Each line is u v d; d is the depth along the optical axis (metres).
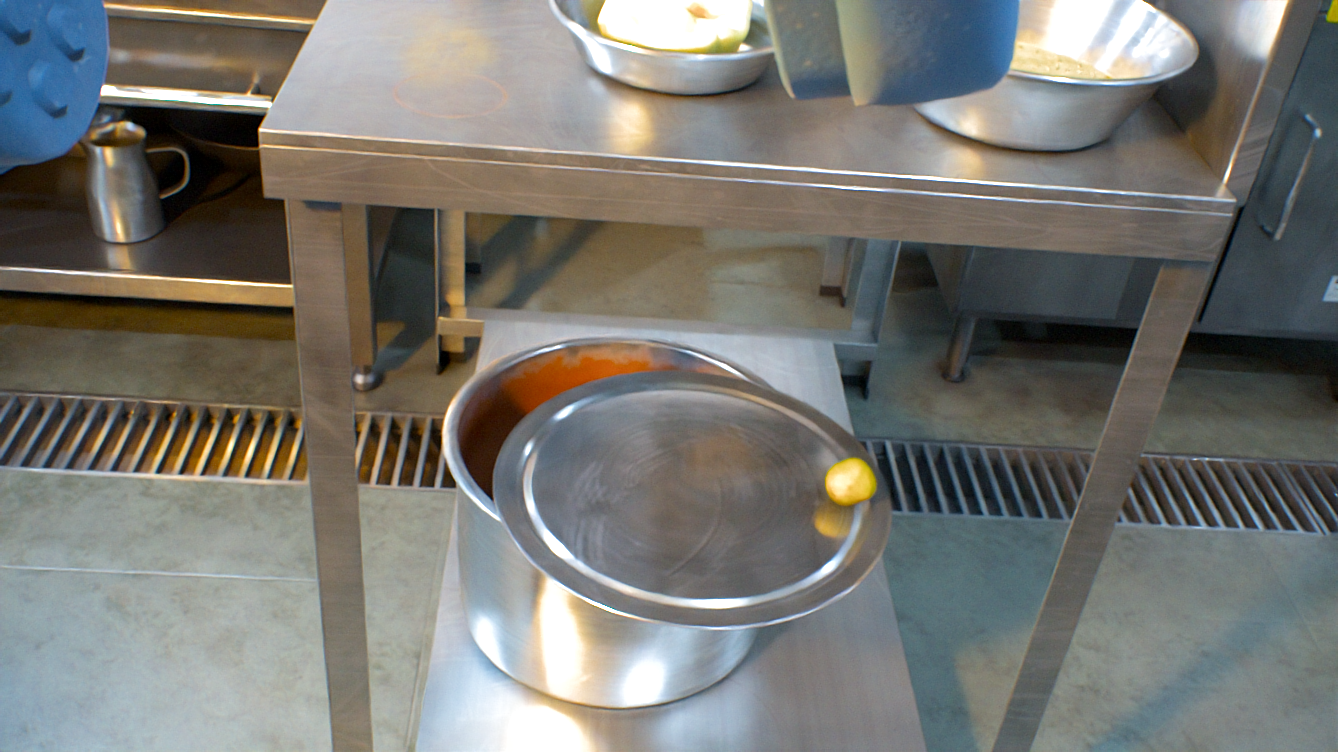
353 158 0.911
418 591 1.737
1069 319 2.158
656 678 1.429
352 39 1.038
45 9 0.078
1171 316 1.052
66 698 1.541
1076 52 1.094
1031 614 1.815
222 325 2.187
